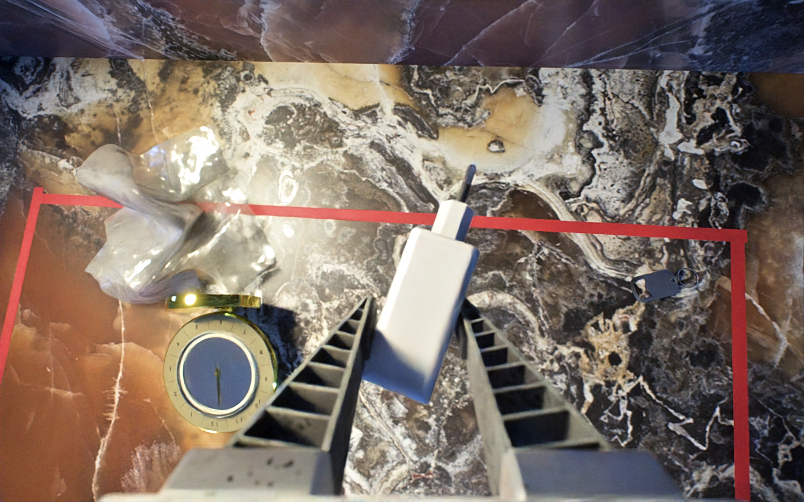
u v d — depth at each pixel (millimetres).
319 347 114
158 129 529
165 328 486
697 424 406
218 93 526
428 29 434
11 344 506
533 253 450
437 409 437
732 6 364
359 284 467
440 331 129
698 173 443
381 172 485
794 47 408
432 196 473
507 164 469
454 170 475
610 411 417
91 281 507
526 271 448
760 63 437
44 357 499
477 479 422
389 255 468
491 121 479
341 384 96
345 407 93
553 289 442
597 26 405
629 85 466
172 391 432
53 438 482
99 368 488
